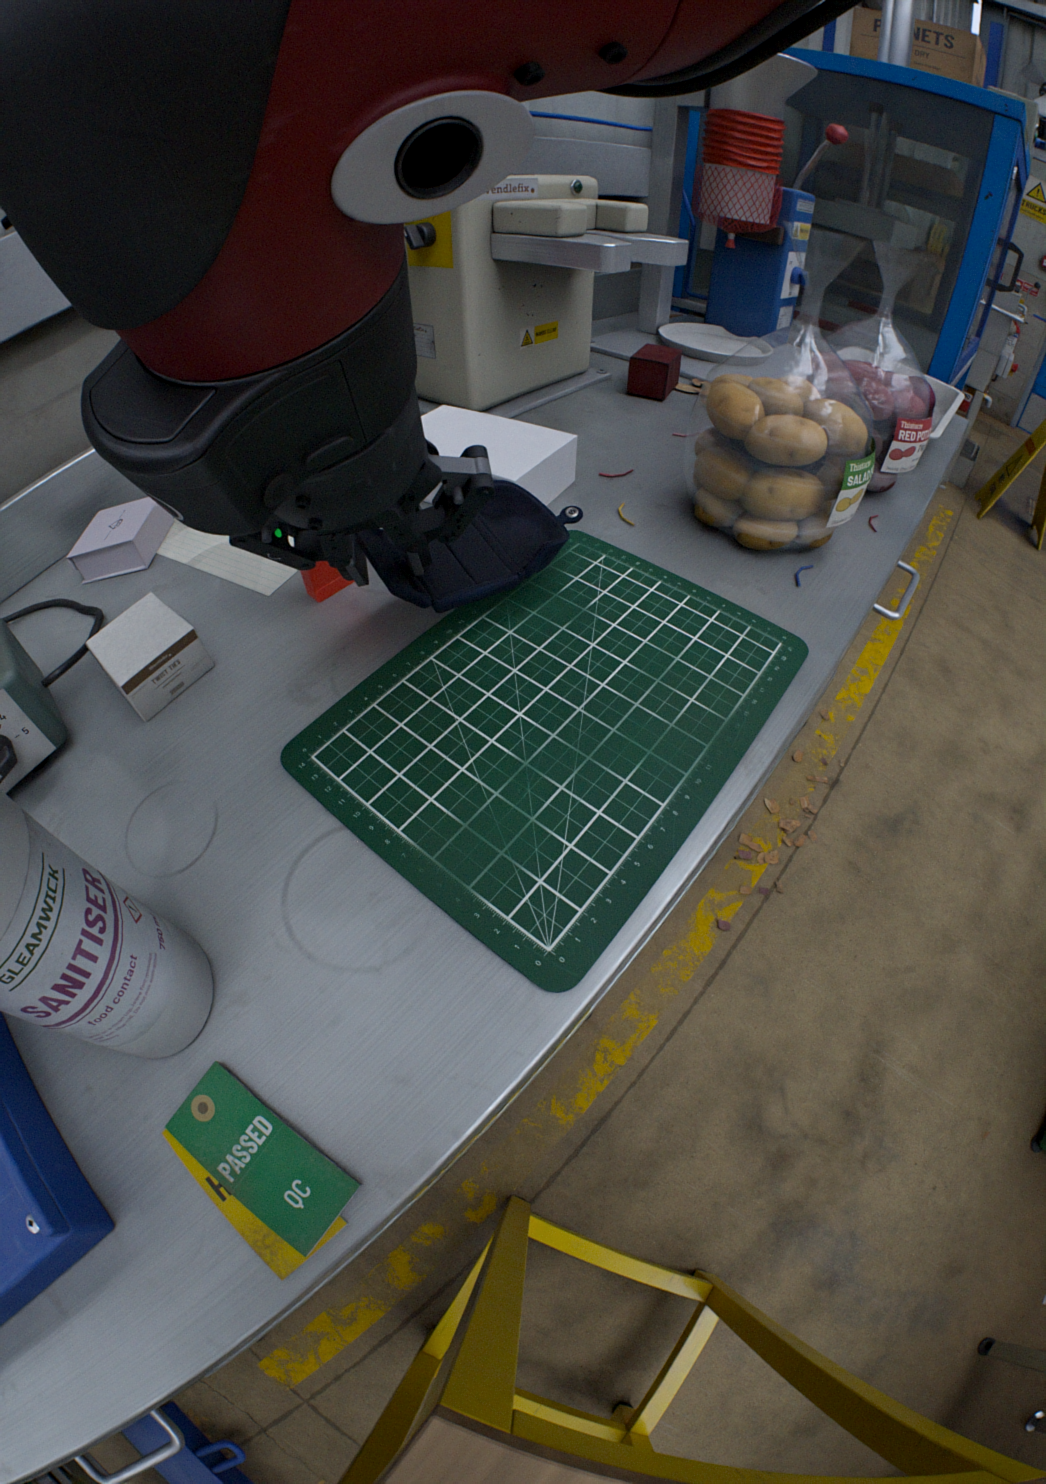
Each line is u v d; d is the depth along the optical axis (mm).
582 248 412
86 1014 165
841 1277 691
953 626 1713
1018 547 2090
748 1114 904
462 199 94
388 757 332
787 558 461
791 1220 774
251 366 115
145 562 450
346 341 124
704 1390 578
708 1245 760
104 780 321
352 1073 232
